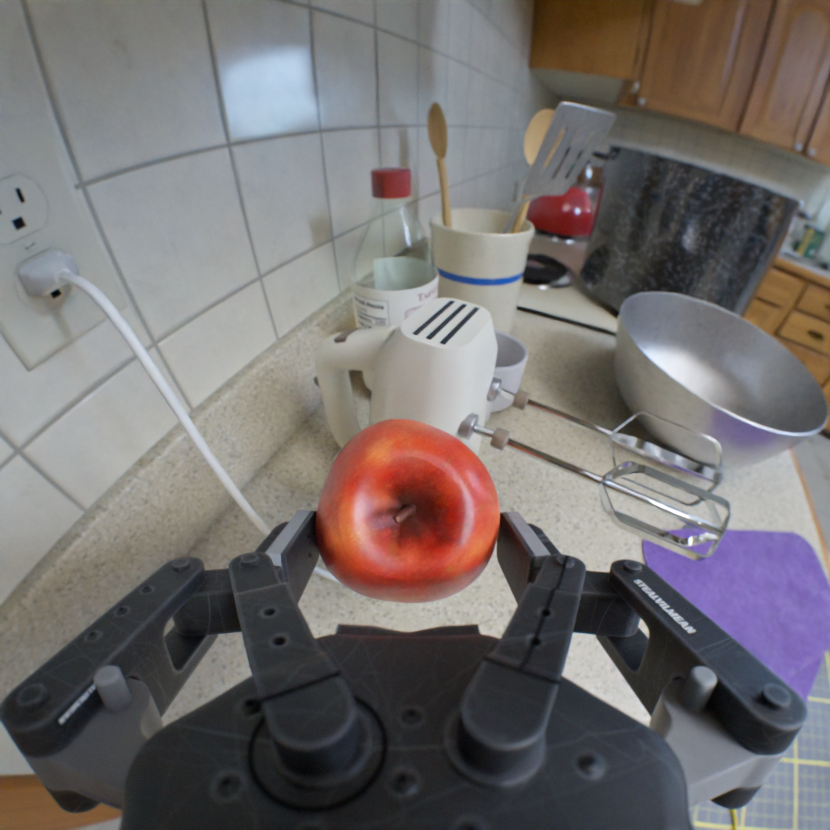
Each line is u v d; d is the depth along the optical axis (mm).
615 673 199
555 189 287
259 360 294
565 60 726
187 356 230
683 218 382
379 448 112
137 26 107
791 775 120
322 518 112
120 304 168
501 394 218
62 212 120
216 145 187
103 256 150
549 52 727
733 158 1325
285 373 322
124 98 123
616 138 1564
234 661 205
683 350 414
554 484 320
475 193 708
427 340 169
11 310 113
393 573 101
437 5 321
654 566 253
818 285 1109
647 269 458
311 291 340
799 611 198
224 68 163
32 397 136
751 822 108
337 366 244
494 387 214
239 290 256
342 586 251
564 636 54
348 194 336
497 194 880
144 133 142
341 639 61
